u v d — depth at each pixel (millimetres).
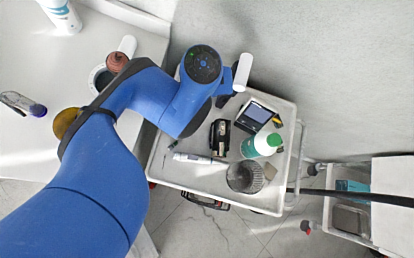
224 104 753
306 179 1723
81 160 245
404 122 895
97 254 198
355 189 1406
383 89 734
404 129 945
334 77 733
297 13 544
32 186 1337
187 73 380
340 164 1438
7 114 598
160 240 1416
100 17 703
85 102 641
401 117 866
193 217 1486
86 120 294
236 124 791
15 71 622
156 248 1402
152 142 1311
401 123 906
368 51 603
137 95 405
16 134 592
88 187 219
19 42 640
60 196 208
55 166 593
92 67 665
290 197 1665
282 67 751
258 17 584
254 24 609
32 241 181
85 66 662
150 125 969
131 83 388
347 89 776
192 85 386
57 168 593
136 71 401
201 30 686
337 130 1108
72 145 266
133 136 650
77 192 215
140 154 922
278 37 631
